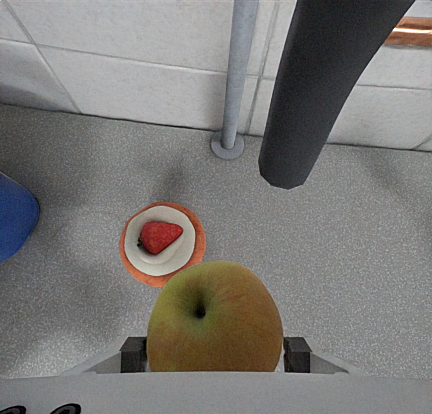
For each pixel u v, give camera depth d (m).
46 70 0.307
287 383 0.102
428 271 0.317
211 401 0.093
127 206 0.323
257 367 0.131
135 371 0.140
